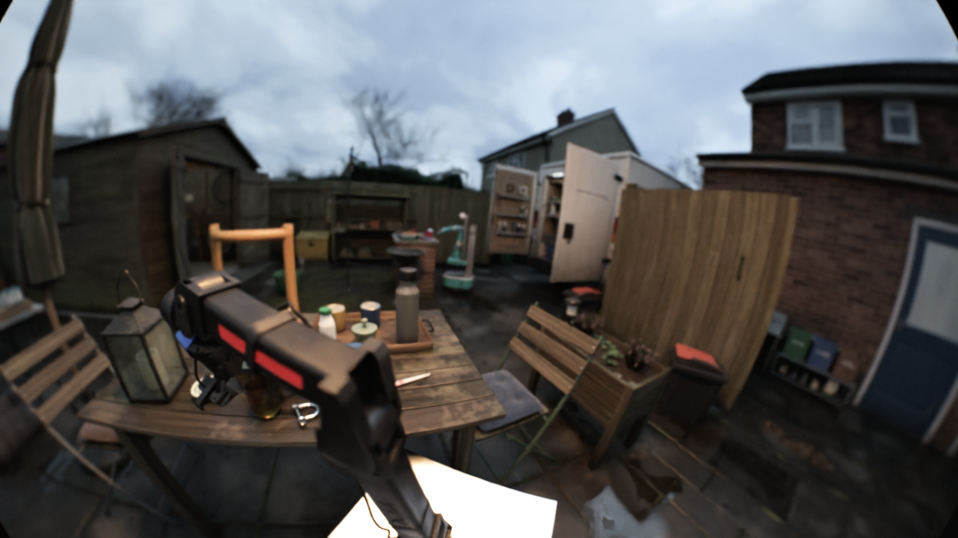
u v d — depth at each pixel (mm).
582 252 2797
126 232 1258
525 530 350
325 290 3271
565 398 882
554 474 1030
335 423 161
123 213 1200
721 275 1452
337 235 5250
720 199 1432
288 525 587
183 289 177
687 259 1751
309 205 5010
